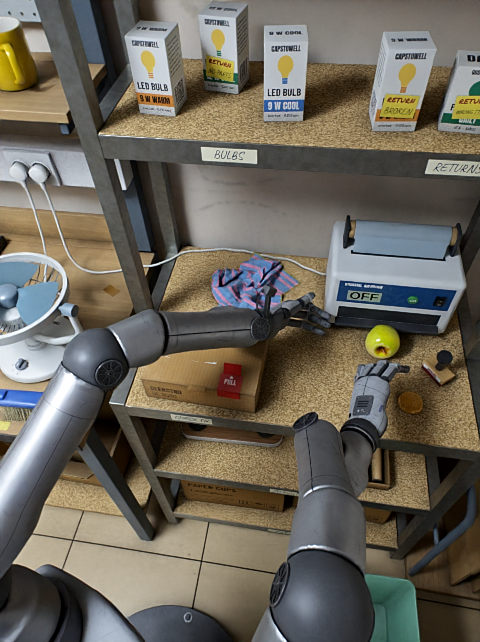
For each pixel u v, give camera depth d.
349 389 1.014
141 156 0.778
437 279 0.976
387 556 1.584
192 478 1.287
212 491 1.491
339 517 0.492
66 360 0.661
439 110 0.754
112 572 1.578
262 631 0.450
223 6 0.772
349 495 0.519
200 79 0.872
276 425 0.968
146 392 1.003
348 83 0.843
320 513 0.496
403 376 1.031
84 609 0.809
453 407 0.980
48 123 1.119
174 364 0.979
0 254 1.324
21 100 0.837
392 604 1.405
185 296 1.202
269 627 0.442
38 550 1.629
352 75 0.863
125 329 0.691
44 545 1.639
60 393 0.652
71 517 1.695
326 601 0.417
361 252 1.032
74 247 1.335
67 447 0.666
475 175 0.713
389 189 1.112
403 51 0.647
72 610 0.780
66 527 1.674
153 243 1.320
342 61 0.914
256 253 1.286
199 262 1.281
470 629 1.452
